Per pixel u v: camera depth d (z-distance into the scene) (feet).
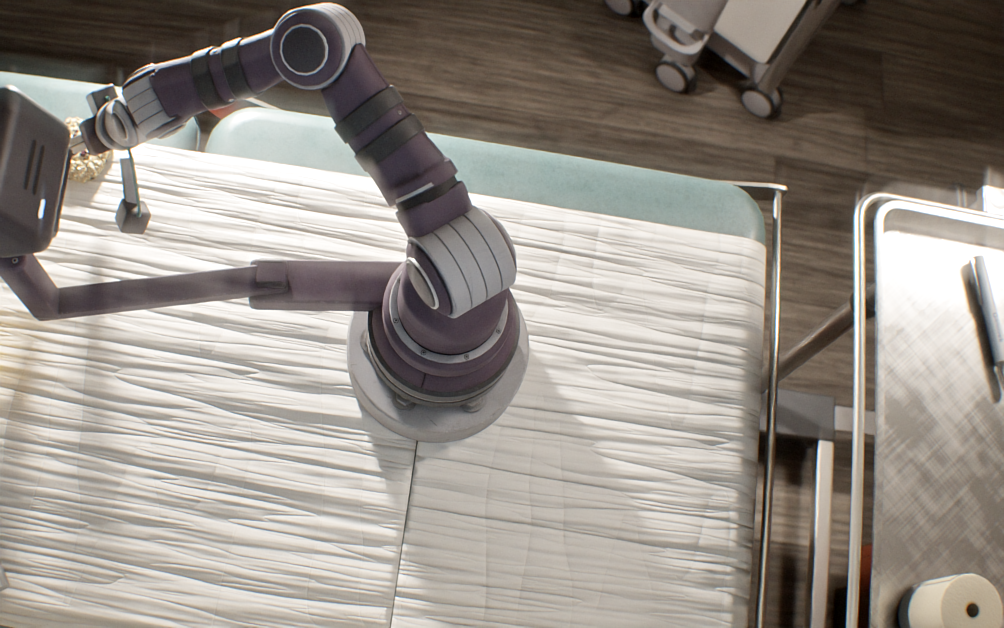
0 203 2.018
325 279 3.069
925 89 7.110
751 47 5.932
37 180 2.122
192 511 3.222
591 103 6.844
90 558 3.152
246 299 3.463
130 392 3.336
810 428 5.801
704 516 3.331
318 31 2.477
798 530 6.005
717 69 7.012
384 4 6.981
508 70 6.879
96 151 3.103
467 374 3.015
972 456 3.046
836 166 6.836
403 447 3.340
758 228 3.715
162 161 3.606
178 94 2.658
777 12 5.576
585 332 3.513
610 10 7.103
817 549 5.574
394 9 6.974
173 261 3.493
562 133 6.753
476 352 2.938
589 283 3.572
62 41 6.720
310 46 2.484
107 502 3.214
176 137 3.660
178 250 3.507
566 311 3.532
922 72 7.157
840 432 6.223
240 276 2.987
